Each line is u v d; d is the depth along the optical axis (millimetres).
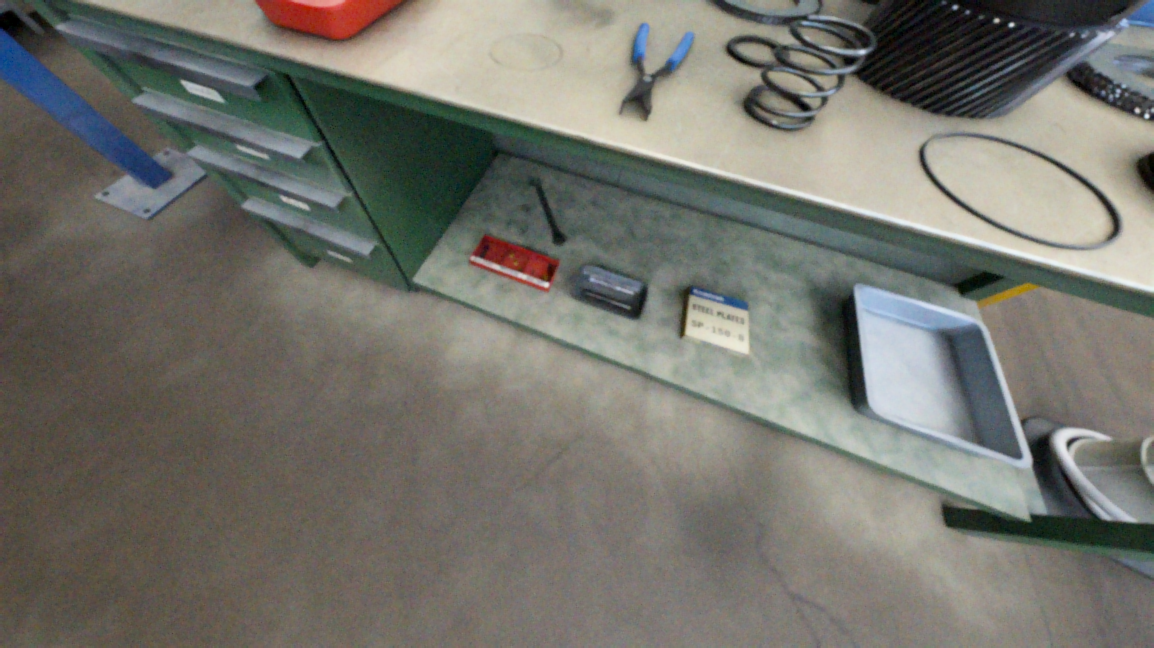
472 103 336
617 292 995
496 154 1398
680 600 780
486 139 1168
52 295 1149
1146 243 260
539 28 422
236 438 935
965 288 1014
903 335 943
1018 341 1137
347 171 638
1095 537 643
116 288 1168
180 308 1134
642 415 989
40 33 2054
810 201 282
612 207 1175
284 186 694
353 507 859
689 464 925
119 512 843
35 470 885
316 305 1151
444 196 1023
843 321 965
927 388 867
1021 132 331
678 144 310
